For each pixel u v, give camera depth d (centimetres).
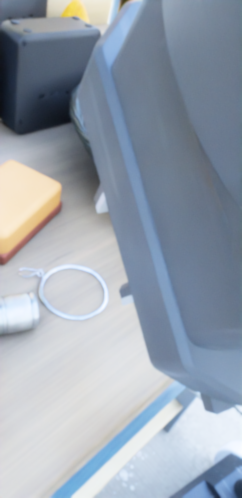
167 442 115.6
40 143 48.0
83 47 46.2
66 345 30.8
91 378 29.5
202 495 89.8
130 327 33.2
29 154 46.0
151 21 9.0
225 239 8.1
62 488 33.8
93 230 40.0
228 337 8.9
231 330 8.7
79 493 87.6
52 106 48.6
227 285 8.5
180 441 116.6
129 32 10.0
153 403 40.5
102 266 37.0
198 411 124.0
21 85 43.7
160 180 10.1
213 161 5.1
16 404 27.1
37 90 45.6
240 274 8.0
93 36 46.2
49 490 25.0
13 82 43.6
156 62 9.1
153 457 112.0
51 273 35.2
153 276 11.1
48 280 34.6
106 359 30.8
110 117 11.5
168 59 8.7
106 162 12.4
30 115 47.2
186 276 9.9
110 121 11.5
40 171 44.4
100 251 38.2
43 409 27.2
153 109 9.7
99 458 38.2
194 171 8.7
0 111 47.8
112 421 27.7
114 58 11.5
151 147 10.2
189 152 8.7
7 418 26.3
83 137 38.3
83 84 12.8
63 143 49.0
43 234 38.1
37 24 42.8
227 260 8.3
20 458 24.9
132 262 12.2
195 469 112.3
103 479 90.5
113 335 32.3
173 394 48.5
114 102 11.3
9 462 24.6
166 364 11.6
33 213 35.4
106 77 11.4
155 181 10.4
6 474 24.2
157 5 8.6
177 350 10.7
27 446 25.5
